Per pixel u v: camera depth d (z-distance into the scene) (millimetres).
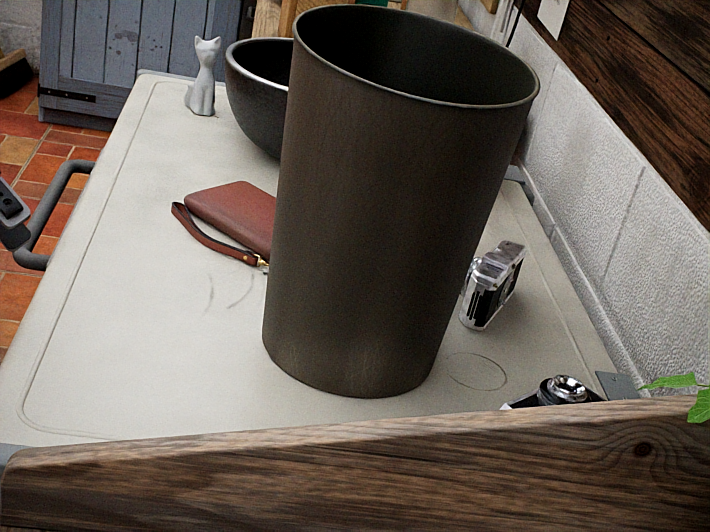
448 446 556
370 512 577
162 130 1312
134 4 3214
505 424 553
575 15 1512
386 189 710
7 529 568
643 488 578
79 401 769
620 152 1253
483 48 865
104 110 3378
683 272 1036
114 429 747
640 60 1236
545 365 956
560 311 1060
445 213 729
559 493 577
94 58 3296
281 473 559
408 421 561
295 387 842
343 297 779
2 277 2469
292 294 814
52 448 560
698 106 1061
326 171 732
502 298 1026
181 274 978
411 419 563
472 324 989
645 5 1244
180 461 551
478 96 872
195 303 934
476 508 580
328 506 573
